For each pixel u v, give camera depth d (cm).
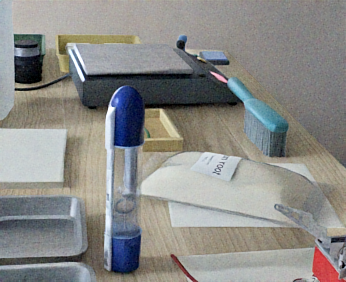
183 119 133.2
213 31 294.7
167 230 91.6
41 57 158.5
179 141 117.2
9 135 118.2
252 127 123.3
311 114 313.6
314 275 78.9
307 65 305.8
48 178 102.6
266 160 115.7
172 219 94.4
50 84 149.1
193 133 126.2
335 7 299.1
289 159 116.5
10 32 126.6
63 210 93.4
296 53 303.3
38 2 280.3
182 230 91.8
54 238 88.1
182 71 138.5
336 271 73.3
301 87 308.7
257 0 293.2
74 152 115.4
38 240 87.5
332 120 316.1
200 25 293.0
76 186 103.1
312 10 298.1
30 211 92.9
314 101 311.8
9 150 112.0
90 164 111.0
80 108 136.8
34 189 101.5
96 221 93.1
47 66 164.6
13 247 85.6
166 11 289.0
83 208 90.0
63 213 93.5
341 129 318.2
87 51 148.7
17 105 136.9
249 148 120.4
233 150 119.3
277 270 83.3
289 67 304.9
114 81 134.6
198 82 138.3
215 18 293.0
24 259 78.2
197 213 96.5
